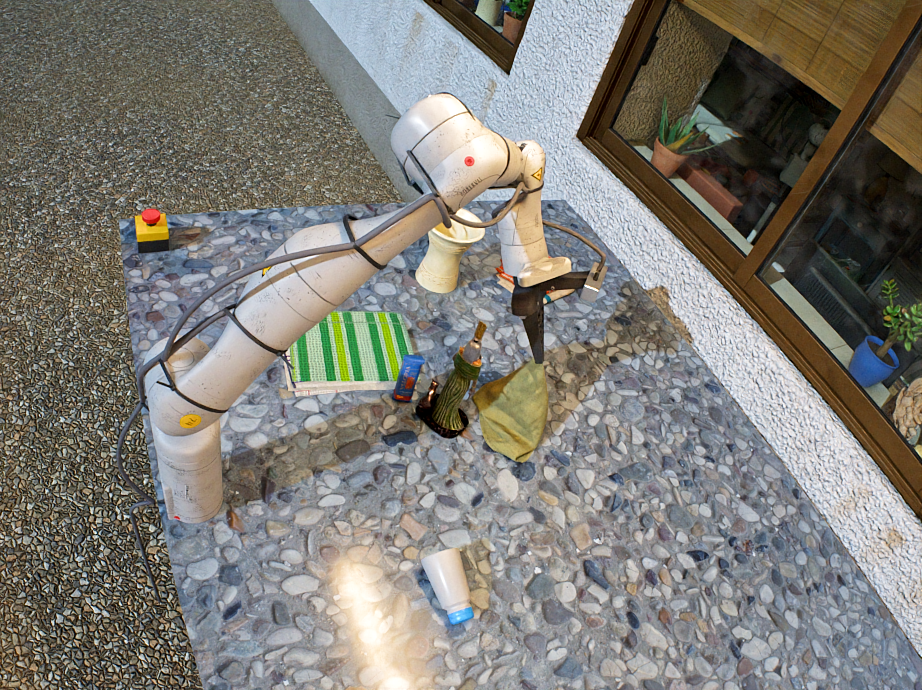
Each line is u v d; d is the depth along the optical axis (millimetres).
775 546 1179
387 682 812
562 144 2040
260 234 1401
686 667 942
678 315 1732
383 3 3022
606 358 1440
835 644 1040
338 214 1537
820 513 1397
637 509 1154
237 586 846
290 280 632
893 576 1224
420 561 961
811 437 1404
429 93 2755
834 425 1349
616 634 958
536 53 2074
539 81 2086
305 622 840
